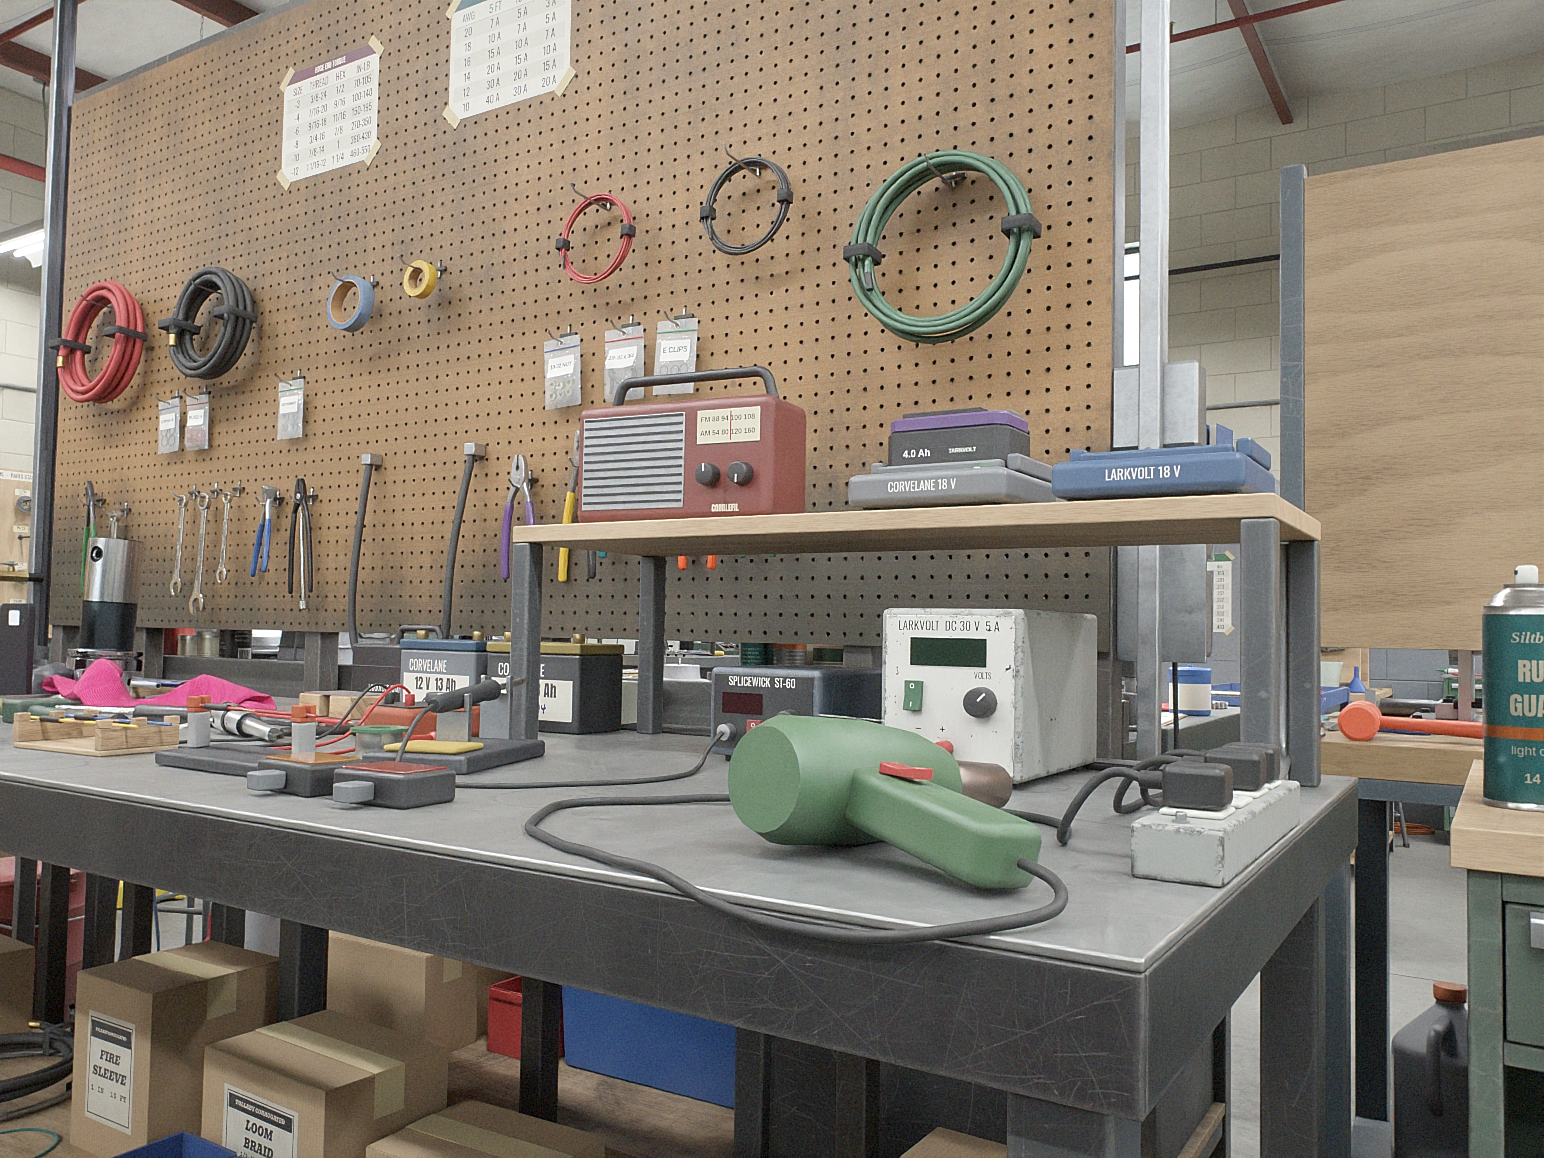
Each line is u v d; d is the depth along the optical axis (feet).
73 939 9.661
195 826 2.669
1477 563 4.663
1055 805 2.904
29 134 23.981
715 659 23.328
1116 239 4.638
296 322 7.365
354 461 7.002
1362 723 4.944
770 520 3.532
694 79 5.753
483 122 6.540
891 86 5.162
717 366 5.600
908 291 5.071
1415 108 21.816
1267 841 2.316
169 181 8.212
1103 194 4.630
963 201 4.952
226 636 8.123
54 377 8.978
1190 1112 6.373
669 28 5.853
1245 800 2.265
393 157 6.938
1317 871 2.876
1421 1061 5.643
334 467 7.100
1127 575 4.583
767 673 3.650
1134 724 5.280
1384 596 4.834
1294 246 5.078
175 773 3.199
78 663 5.551
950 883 1.973
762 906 1.848
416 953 7.317
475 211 6.542
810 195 5.362
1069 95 4.723
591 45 6.130
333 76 7.273
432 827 2.424
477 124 6.565
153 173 8.327
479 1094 6.775
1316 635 3.363
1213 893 1.934
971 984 1.655
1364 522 4.886
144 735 3.662
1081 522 3.022
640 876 1.986
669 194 5.805
